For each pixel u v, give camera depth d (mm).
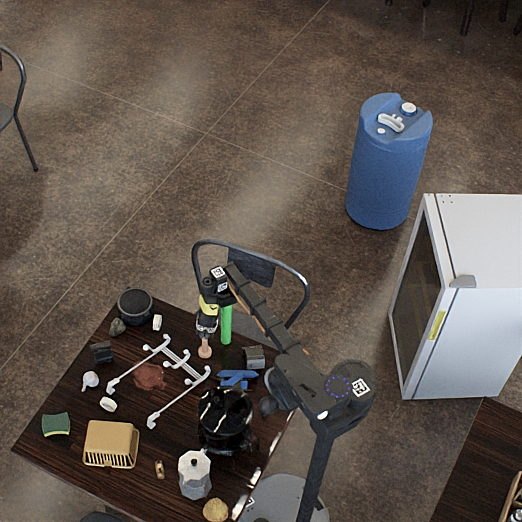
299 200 4263
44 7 5307
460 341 3150
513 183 4438
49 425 2513
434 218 3072
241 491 2440
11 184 4237
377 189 3907
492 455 2553
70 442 2510
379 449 3376
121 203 4187
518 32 5349
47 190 4221
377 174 3833
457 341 3149
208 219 4146
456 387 3455
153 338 2778
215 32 5184
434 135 4652
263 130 4596
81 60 4939
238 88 4825
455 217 3082
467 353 3228
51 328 3675
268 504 3032
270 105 4739
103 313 3744
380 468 3320
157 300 2880
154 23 5222
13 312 3718
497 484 2488
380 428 3440
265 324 2273
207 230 4098
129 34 5133
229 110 4692
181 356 2738
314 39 5188
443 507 2433
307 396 1933
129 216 4132
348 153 4512
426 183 4395
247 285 2349
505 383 3610
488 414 2650
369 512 3193
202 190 4273
